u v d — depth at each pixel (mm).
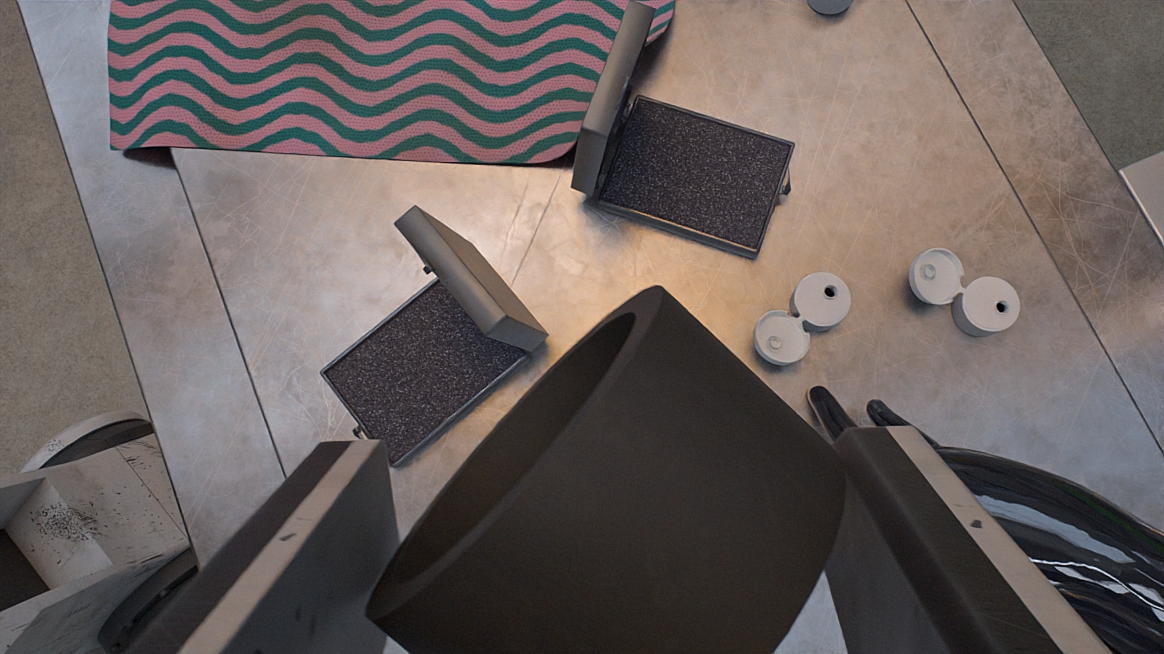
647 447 74
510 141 489
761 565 75
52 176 1446
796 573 76
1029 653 57
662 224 469
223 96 507
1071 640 58
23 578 620
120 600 647
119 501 657
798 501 79
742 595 74
